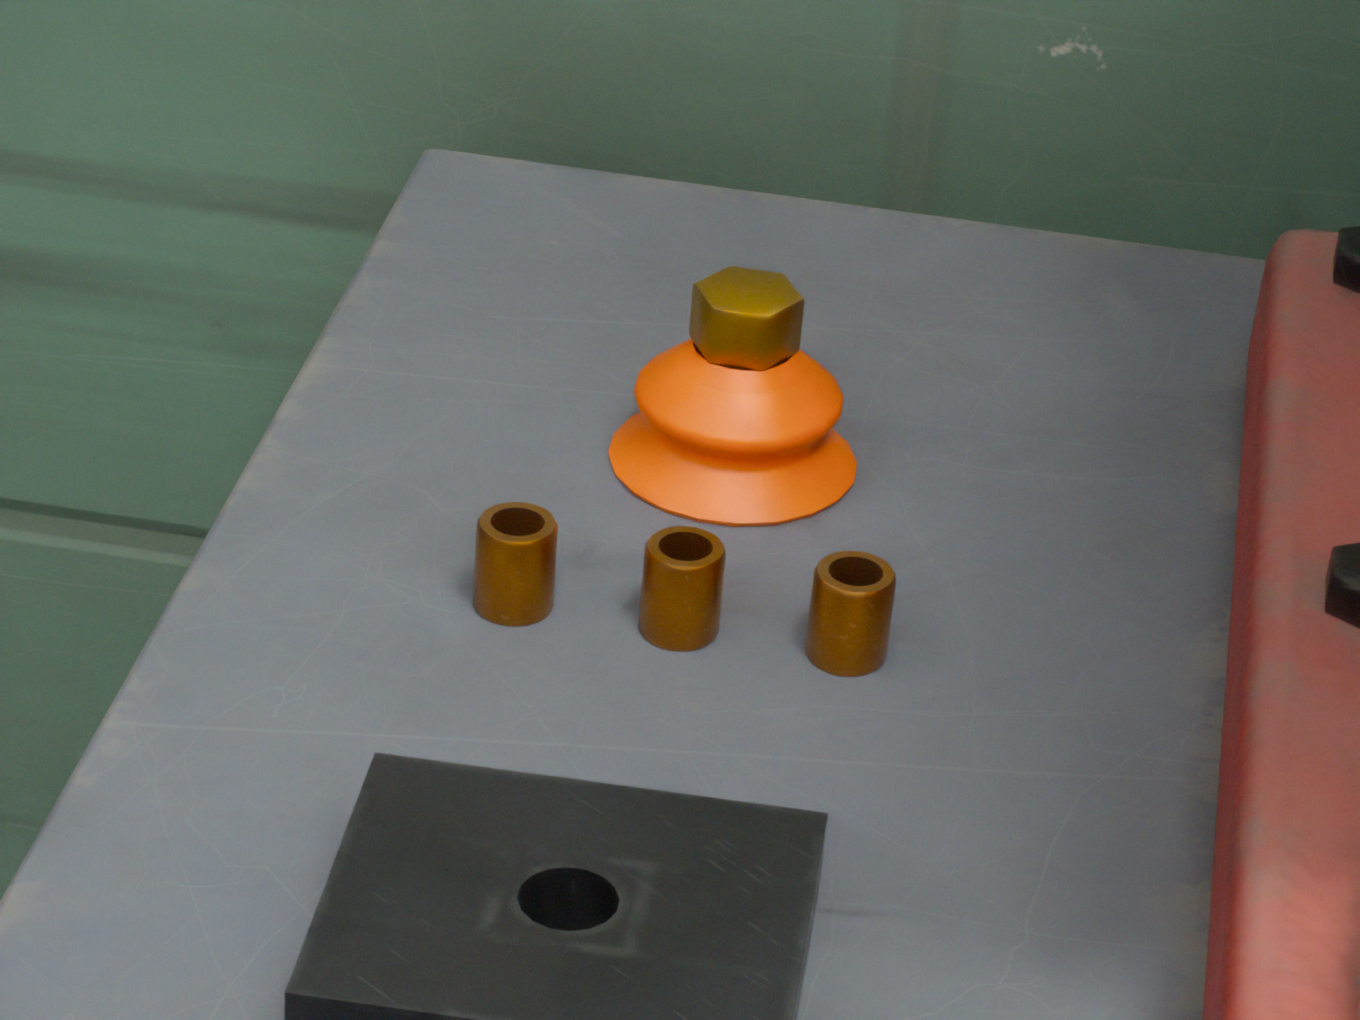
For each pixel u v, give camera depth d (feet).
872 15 2.025
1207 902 1.467
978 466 1.770
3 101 2.167
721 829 1.407
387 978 1.312
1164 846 1.500
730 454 1.694
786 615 1.638
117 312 2.244
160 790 1.488
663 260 1.944
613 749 1.535
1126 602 1.667
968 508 1.733
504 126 2.112
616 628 1.619
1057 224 2.083
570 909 1.392
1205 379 1.865
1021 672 1.609
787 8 2.032
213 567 1.642
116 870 1.438
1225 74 2.006
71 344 2.266
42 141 2.179
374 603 1.624
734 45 2.052
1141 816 1.518
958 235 1.995
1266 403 1.671
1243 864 1.348
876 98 2.056
